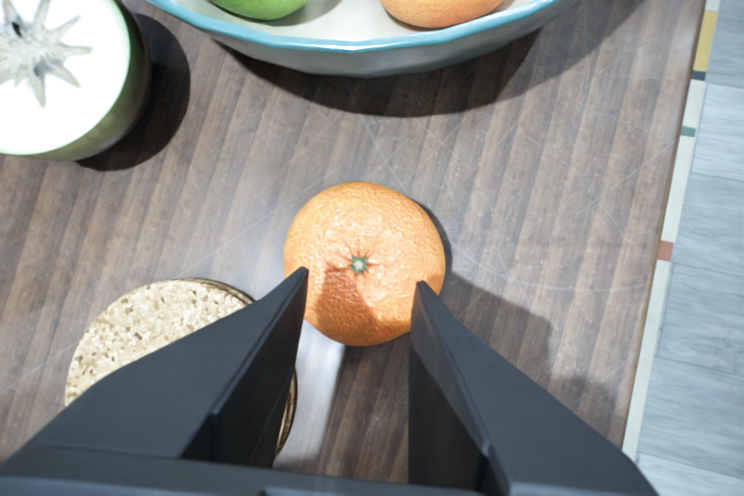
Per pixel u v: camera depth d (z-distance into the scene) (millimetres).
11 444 208
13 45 176
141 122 215
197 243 208
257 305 98
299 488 51
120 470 50
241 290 204
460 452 73
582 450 64
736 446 857
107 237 212
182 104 214
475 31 122
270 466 107
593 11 199
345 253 153
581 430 68
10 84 173
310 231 155
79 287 211
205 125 212
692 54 194
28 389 210
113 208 213
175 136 213
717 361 872
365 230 151
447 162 200
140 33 184
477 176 198
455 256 196
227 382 69
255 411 84
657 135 192
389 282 151
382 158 203
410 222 155
